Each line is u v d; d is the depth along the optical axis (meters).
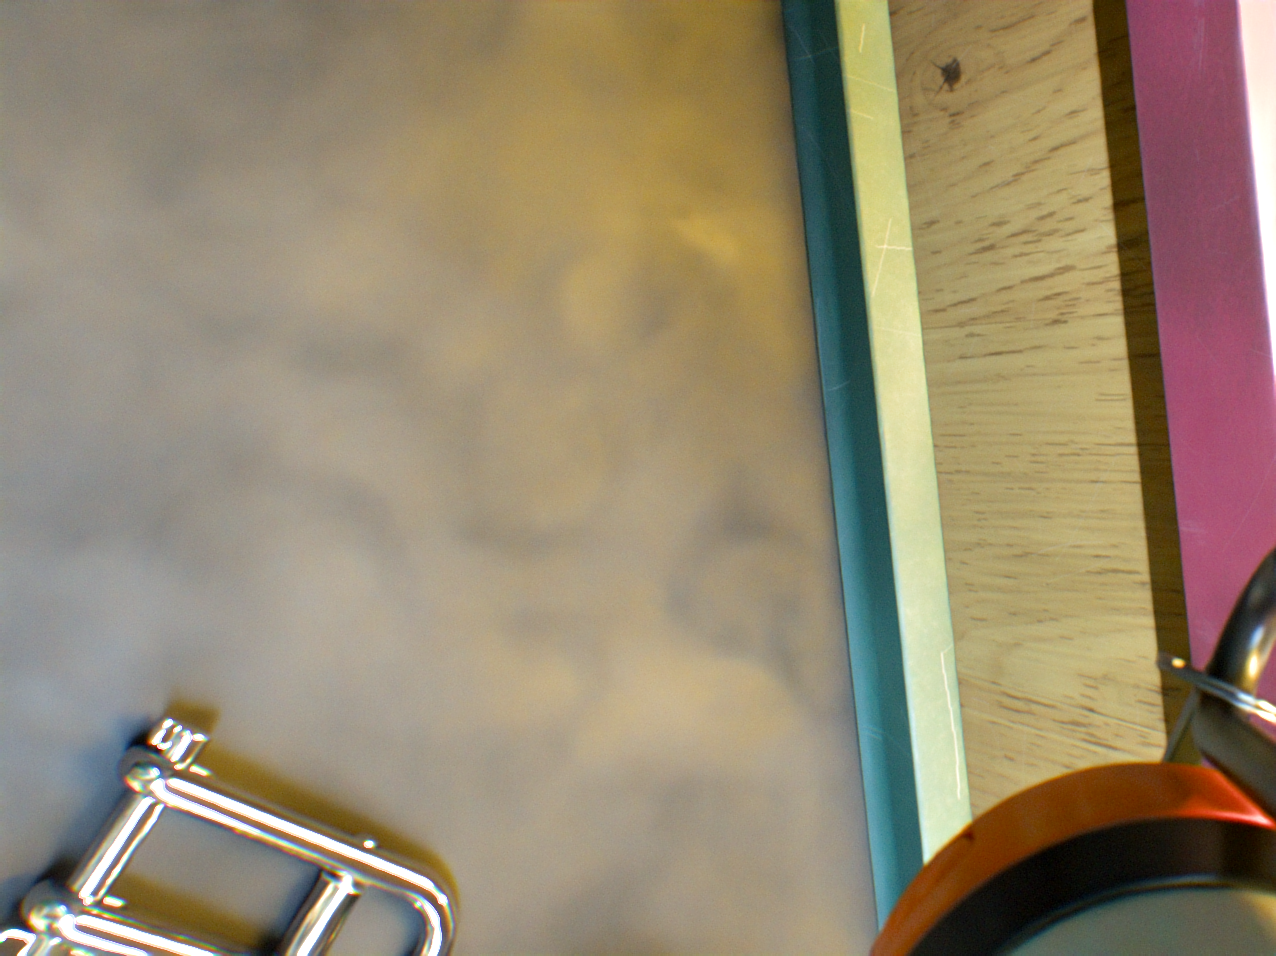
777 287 0.295
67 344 0.227
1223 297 0.289
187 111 0.238
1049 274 0.354
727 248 0.289
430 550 0.256
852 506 0.301
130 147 0.233
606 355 0.274
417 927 0.252
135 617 0.231
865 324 0.291
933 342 0.402
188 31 0.238
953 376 0.395
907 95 0.401
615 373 0.275
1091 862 0.087
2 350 0.222
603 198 0.275
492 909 0.259
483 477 0.261
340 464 0.248
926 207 0.398
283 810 0.233
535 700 0.264
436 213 0.258
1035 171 0.354
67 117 0.228
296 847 0.233
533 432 0.266
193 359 0.237
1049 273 0.354
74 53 0.229
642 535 0.277
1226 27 0.281
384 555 0.251
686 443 0.282
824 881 0.295
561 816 0.266
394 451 0.253
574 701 0.268
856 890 0.299
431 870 0.250
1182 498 0.305
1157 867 0.086
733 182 0.290
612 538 0.274
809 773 0.294
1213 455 0.295
